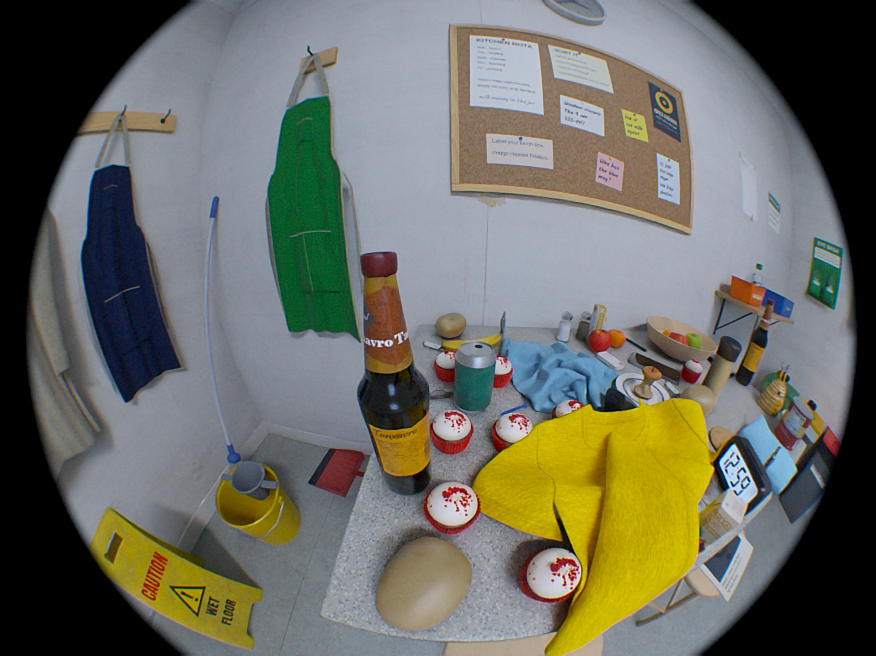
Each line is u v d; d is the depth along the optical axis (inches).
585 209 22.42
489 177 21.81
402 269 27.33
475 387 14.05
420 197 23.68
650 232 22.11
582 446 11.49
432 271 27.21
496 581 5.86
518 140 19.61
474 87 17.10
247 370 37.00
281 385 37.40
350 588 5.33
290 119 17.83
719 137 11.59
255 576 15.68
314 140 19.46
